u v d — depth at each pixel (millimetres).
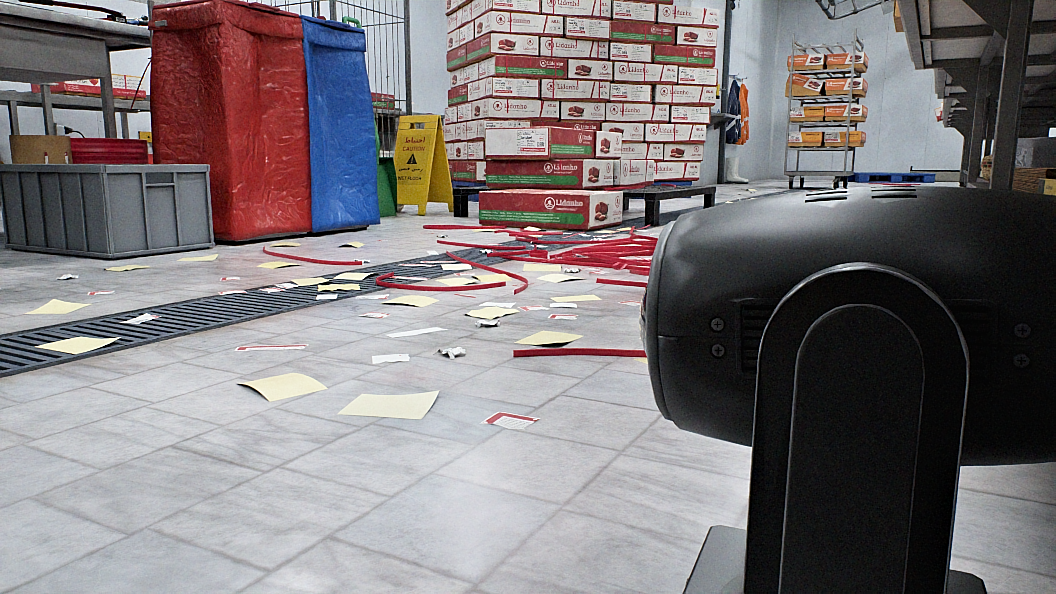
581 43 5951
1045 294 283
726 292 329
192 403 983
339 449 828
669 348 344
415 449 829
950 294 293
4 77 3142
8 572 579
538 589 559
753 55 12173
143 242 2459
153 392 1029
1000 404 292
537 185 4017
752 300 323
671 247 356
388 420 921
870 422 277
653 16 6122
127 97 5429
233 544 623
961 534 644
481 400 1000
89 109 5608
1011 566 593
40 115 5543
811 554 294
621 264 2214
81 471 767
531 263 2341
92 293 1784
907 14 2381
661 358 348
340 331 1400
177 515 673
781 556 300
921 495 276
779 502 298
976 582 444
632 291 1843
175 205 2545
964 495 719
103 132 5973
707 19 6316
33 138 2945
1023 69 1932
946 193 324
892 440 275
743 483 744
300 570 583
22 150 2947
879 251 307
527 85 5810
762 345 292
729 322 330
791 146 8888
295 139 3041
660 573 581
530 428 895
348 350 1260
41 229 2508
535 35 5806
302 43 3017
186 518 667
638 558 603
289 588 559
